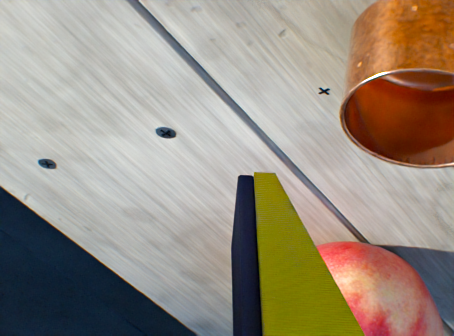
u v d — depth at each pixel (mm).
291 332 113
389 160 396
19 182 531
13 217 2388
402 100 412
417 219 501
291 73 426
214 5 400
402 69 352
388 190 485
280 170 486
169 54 429
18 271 2612
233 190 506
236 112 454
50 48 437
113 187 521
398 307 480
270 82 433
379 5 375
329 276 121
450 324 585
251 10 399
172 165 496
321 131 455
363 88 403
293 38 408
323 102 439
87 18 418
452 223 500
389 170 472
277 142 467
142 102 459
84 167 510
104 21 418
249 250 125
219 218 529
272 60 421
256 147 473
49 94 464
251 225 129
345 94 371
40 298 2722
